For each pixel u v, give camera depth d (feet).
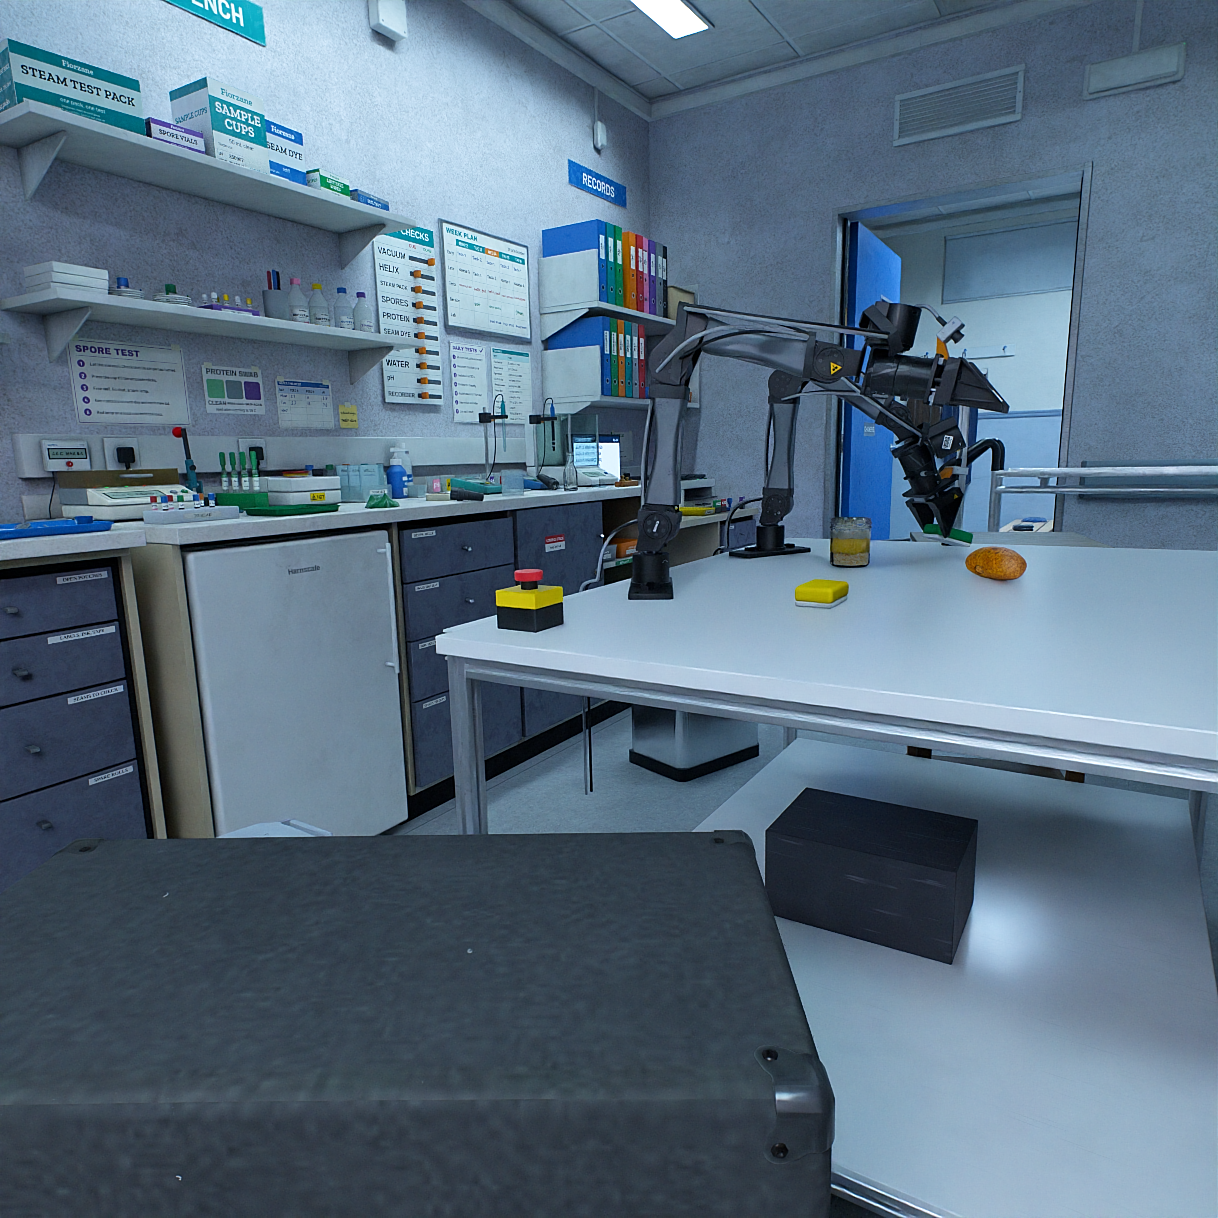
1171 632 3.480
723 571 5.539
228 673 6.032
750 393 13.844
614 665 3.266
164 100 7.320
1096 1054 3.707
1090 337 11.244
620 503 11.484
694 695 3.141
